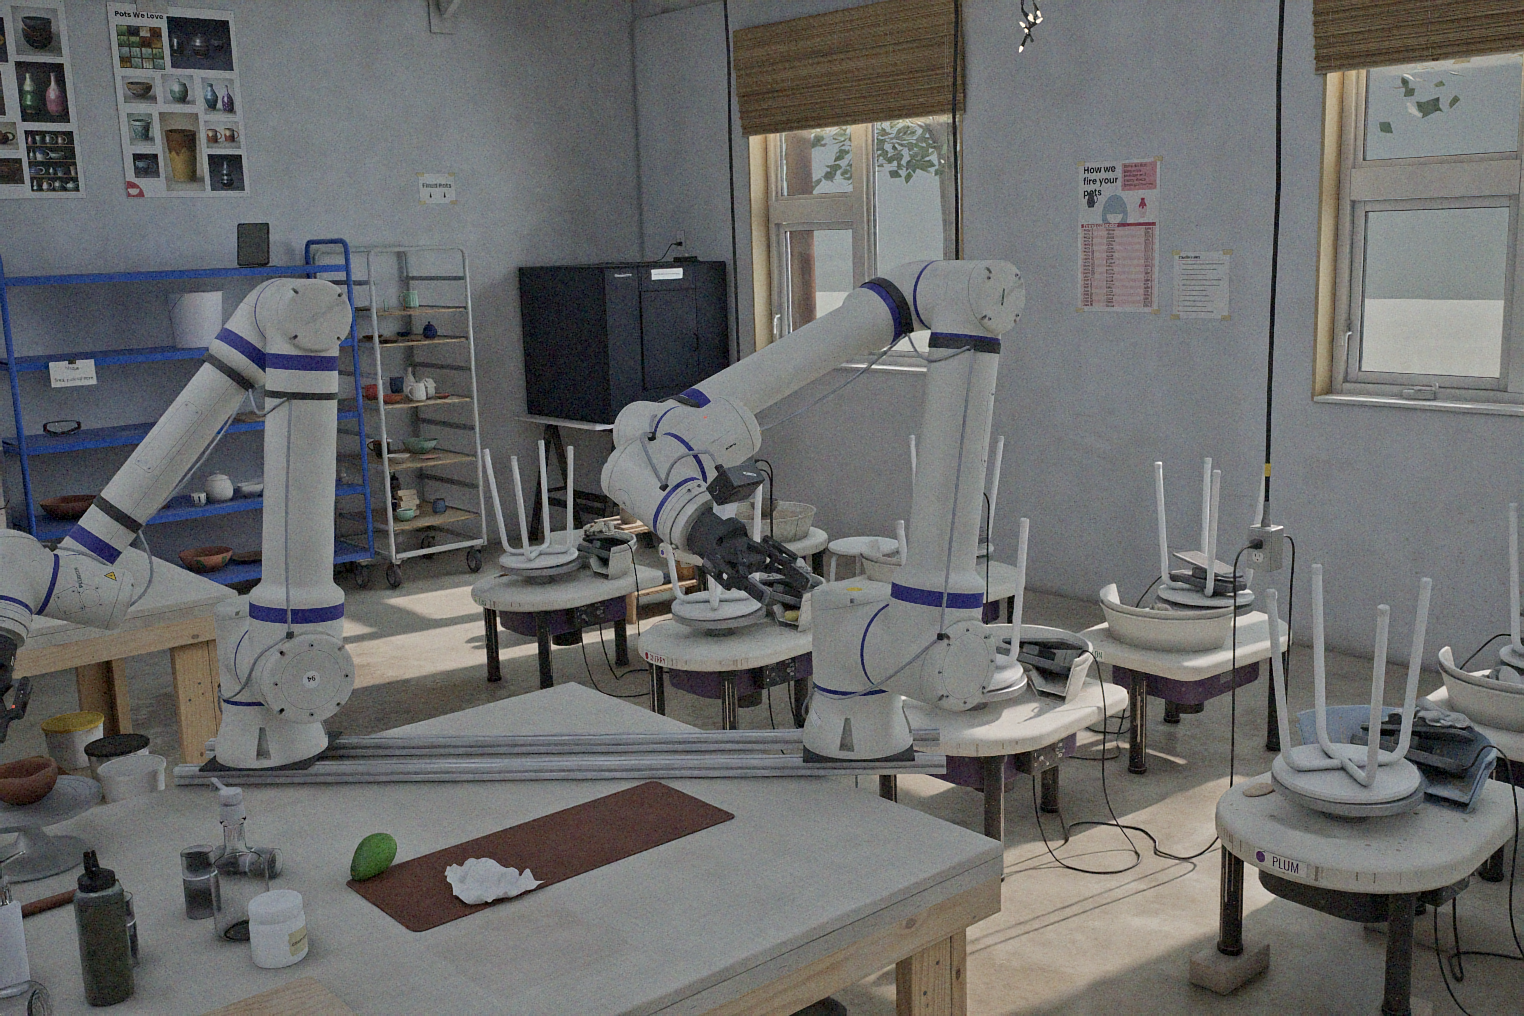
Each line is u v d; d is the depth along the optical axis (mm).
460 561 8210
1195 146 6130
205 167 7336
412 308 7804
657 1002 1873
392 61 7921
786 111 7930
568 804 2517
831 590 2627
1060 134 6637
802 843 2325
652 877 2219
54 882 2271
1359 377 5893
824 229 8109
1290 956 3529
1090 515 6817
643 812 2466
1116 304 6538
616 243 9011
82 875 1878
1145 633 4613
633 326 8086
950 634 2399
